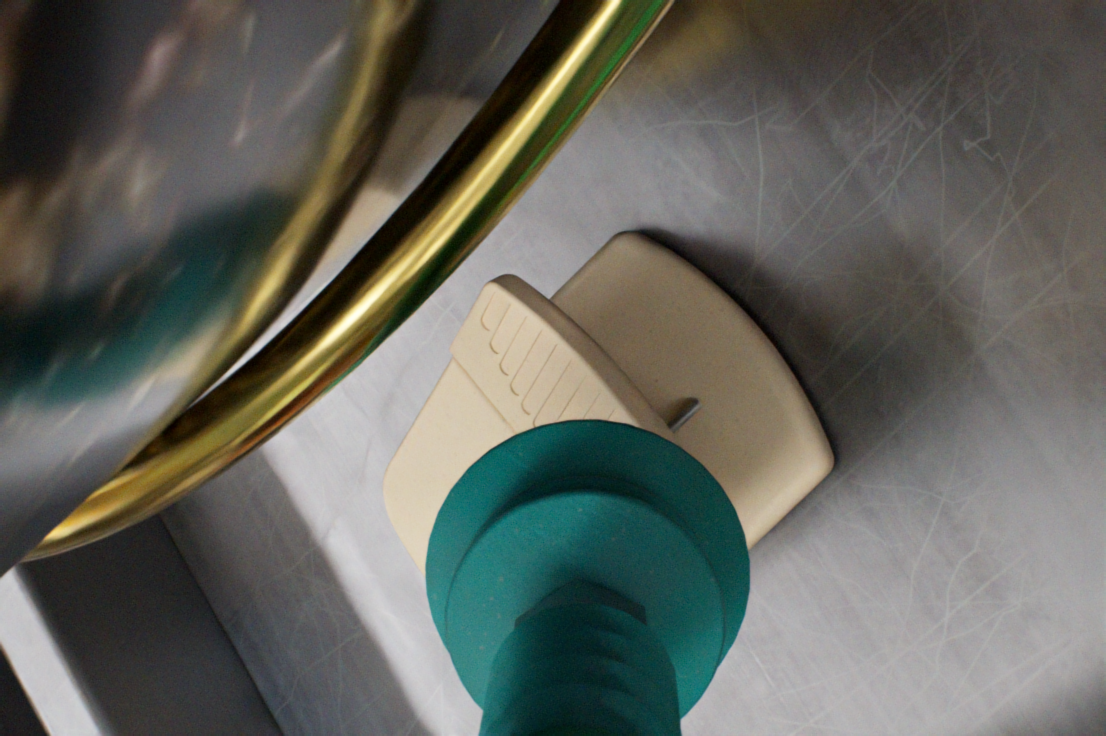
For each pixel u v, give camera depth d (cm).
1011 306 19.5
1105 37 18.6
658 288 21.0
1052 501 19.6
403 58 9.1
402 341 23.7
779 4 20.4
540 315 19.0
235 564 25.7
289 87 7.8
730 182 21.0
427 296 10.9
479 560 15.4
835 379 20.7
